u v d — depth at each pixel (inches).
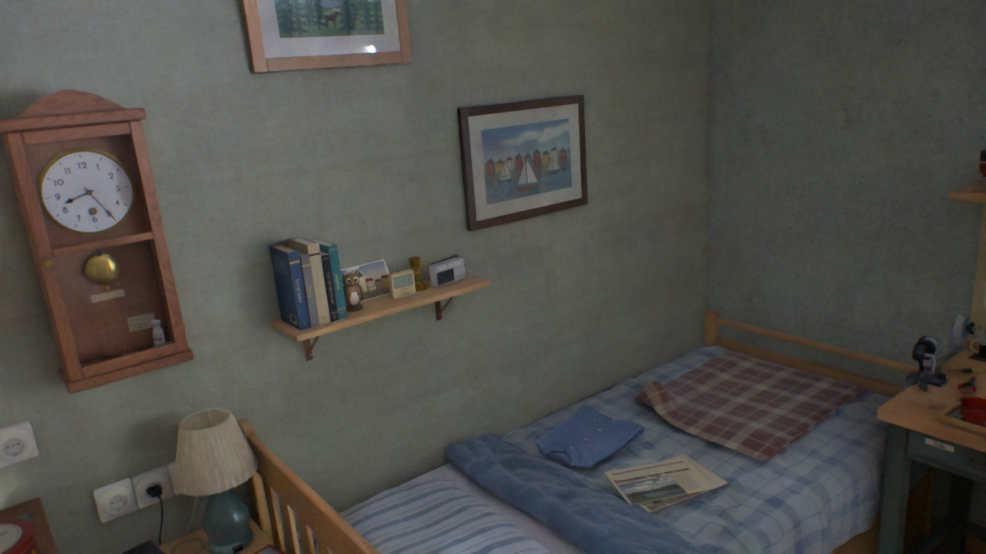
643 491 79.12
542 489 79.43
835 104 99.45
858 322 103.96
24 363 63.77
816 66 100.32
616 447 87.96
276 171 74.53
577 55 96.69
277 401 79.05
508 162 91.89
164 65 66.44
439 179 86.81
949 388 82.32
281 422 79.77
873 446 86.50
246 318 75.30
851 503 82.27
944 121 89.33
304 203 76.98
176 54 66.89
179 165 68.72
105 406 68.45
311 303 73.24
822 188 103.65
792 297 111.41
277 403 79.09
